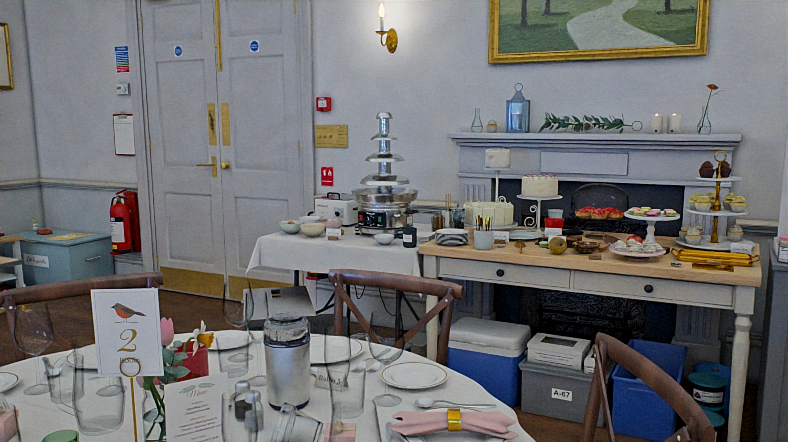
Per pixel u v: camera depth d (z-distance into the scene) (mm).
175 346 1199
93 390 1547
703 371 3136
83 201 5642
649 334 3660
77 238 5347
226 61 4740
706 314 3437
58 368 1652
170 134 5093
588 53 3586
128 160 5327
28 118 5725
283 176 4665
